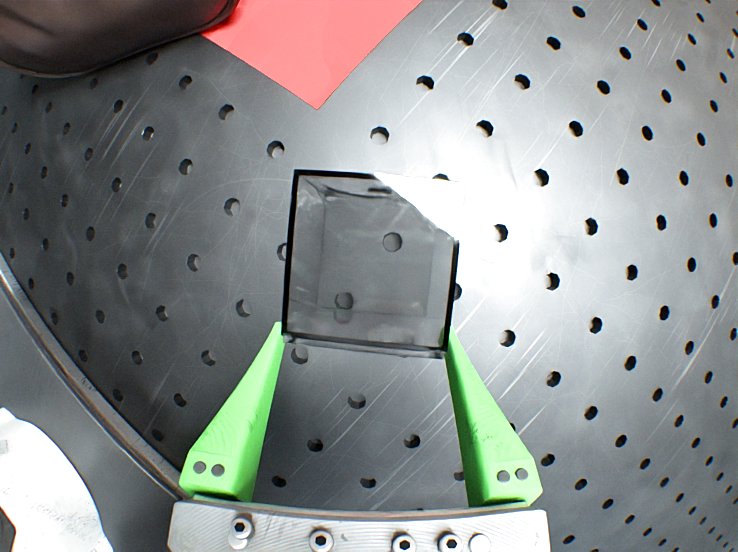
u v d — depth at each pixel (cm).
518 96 21.5
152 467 24.1
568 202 21.8
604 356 22.3
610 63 20.6
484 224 22.4
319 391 24.0
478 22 21.3
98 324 25.2
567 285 22.2
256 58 22.7
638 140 20.9
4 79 24.9
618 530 23.1
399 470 24.0
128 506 21.4
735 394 21.2
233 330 24.2
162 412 25.3
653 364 22.0
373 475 24.2
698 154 20.3
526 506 9.1
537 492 9.1
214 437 10.6
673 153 20.6
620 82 20.6
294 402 24.2
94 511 21.5
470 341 23.0
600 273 21.9
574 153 21.5
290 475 24.7
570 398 22.7
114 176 24.2
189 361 24.7
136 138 23.8
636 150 21.0
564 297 22.3
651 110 20.6
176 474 25.0
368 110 22.4
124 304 24.8
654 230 21.3
